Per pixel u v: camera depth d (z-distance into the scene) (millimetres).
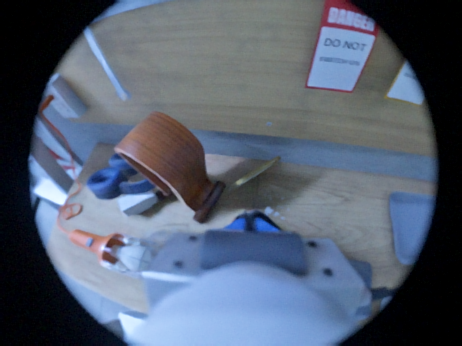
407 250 350
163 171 254
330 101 290
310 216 421
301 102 304
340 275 87
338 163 459
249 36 226
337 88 241
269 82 283
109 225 448
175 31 233
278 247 96
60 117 502
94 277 382
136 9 207
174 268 94
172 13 211
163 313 51
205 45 247
